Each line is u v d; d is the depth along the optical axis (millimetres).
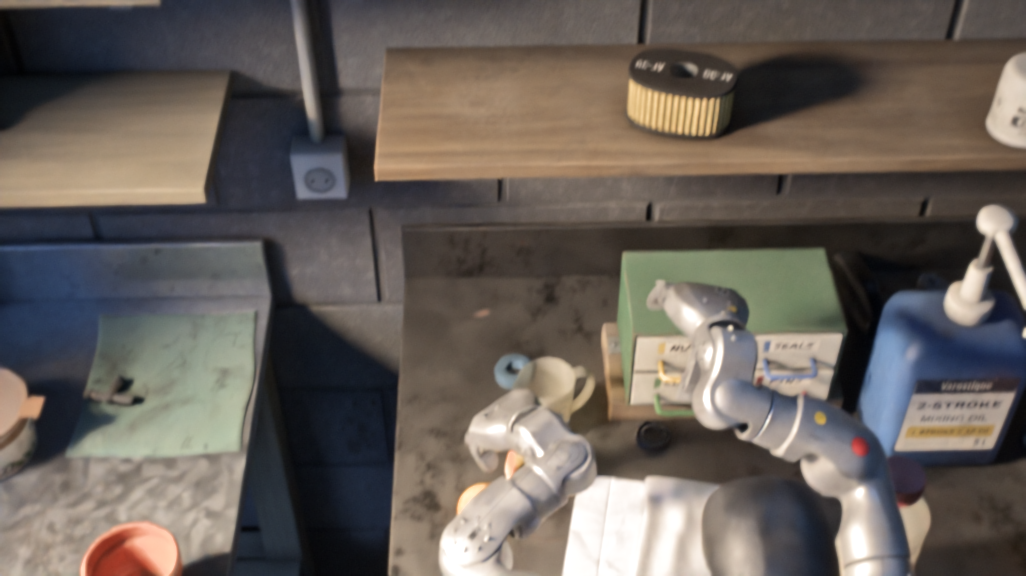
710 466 1684
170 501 1683
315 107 1709
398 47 1672
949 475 1673
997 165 1514
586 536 1606
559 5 1633
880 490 1300
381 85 1714
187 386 1824
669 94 1486
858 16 1656
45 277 1913
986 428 1620
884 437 1641
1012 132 1505
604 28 1659
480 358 1821
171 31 1646
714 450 1703
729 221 1877
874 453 1308
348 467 2293
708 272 1690
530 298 1907
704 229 1880
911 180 1853
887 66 1634
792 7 1644
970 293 1522
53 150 1563
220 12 1628
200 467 1722
